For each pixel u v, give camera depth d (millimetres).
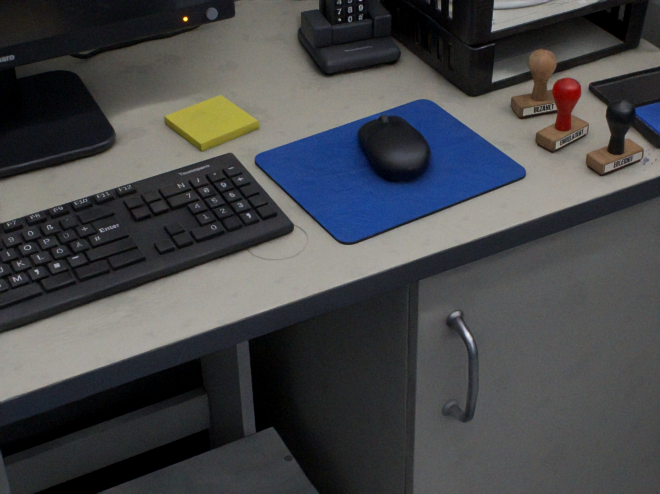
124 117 1400
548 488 1545
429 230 1215
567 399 1461
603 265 1357
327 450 1643
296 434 1746
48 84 1436
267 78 1466
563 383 1440
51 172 1311
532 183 1277
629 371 1492
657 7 1590
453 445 1403
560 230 1254
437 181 1276
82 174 1307
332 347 1507
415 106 1399
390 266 1170
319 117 1392
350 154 1321
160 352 1086
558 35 1524
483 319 1310
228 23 1584
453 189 1264
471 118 1383
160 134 1369
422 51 1484
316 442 1675
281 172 1296
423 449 1381
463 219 1228
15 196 1276
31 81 1442
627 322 1436
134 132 1373
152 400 1978
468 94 1421
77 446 1724
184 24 1350
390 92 1434
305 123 1382
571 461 1537
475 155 1315
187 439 2020
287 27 1571
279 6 1620
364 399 1461
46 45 1293
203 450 2000
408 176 1266
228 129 1355
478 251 1212
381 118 1312
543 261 1305
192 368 1982
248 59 1505
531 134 1354
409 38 1502
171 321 1111
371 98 1423
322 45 1475
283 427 1794
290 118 1391
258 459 1641
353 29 1477
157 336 1095
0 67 1283
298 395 1685
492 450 1445
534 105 1373
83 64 1503
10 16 1262
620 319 1426
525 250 1282
